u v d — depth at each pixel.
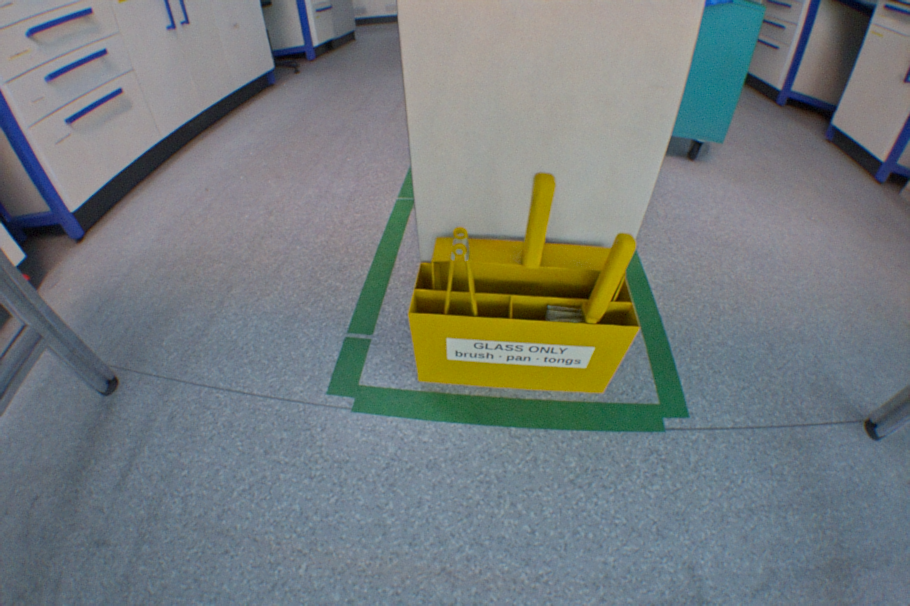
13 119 0.636
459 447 0.522
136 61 1.003
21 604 0.300
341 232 0.881
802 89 1.739
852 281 0.716
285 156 1.219
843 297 0.679
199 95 1.384
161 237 0.933
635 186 0.416
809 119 1.755
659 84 0.322
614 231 0.469
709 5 0.709
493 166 0.426
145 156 1.229
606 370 0.518
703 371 0.580
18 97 0.615
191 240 0.907
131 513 0.437
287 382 0.603
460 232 0.410
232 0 1.413
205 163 1.263
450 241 0.483
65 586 0.340
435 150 0.419
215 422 0.551
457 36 0.321
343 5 2.671
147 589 0.365
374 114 1.451
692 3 0.255
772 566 0.353
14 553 0.352
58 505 0.425
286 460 0.511
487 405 0.565
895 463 0.398
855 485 0.396
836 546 0.344
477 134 0.398
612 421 0.533
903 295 0.671
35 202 0.883
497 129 0.391
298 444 0.529
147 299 0.758
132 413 0.556
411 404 0.571
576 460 0.498
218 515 0.449
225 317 0.709
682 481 0.459
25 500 0.419
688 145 1.233
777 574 0.344
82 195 0.916
